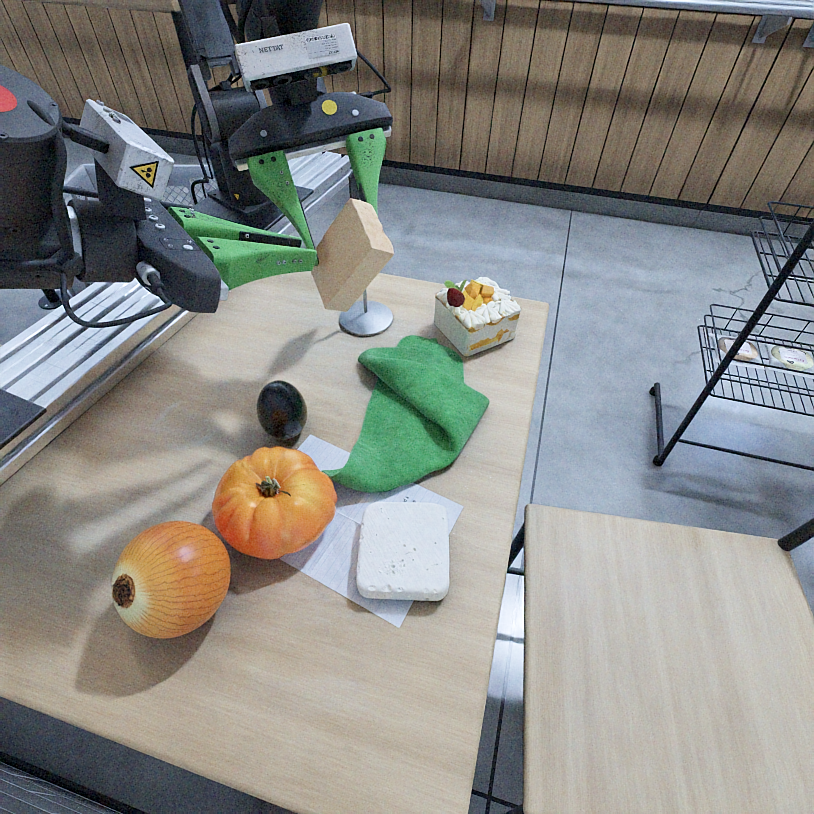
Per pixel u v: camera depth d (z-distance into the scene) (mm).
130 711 365
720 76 1855
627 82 1947
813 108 1845
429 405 528
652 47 1850
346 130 449
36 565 437
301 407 504
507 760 962
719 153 2029
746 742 599
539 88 2044
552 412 1552
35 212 262
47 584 426
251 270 368
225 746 351
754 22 1725
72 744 971
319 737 356
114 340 573
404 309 682
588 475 1399
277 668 385
